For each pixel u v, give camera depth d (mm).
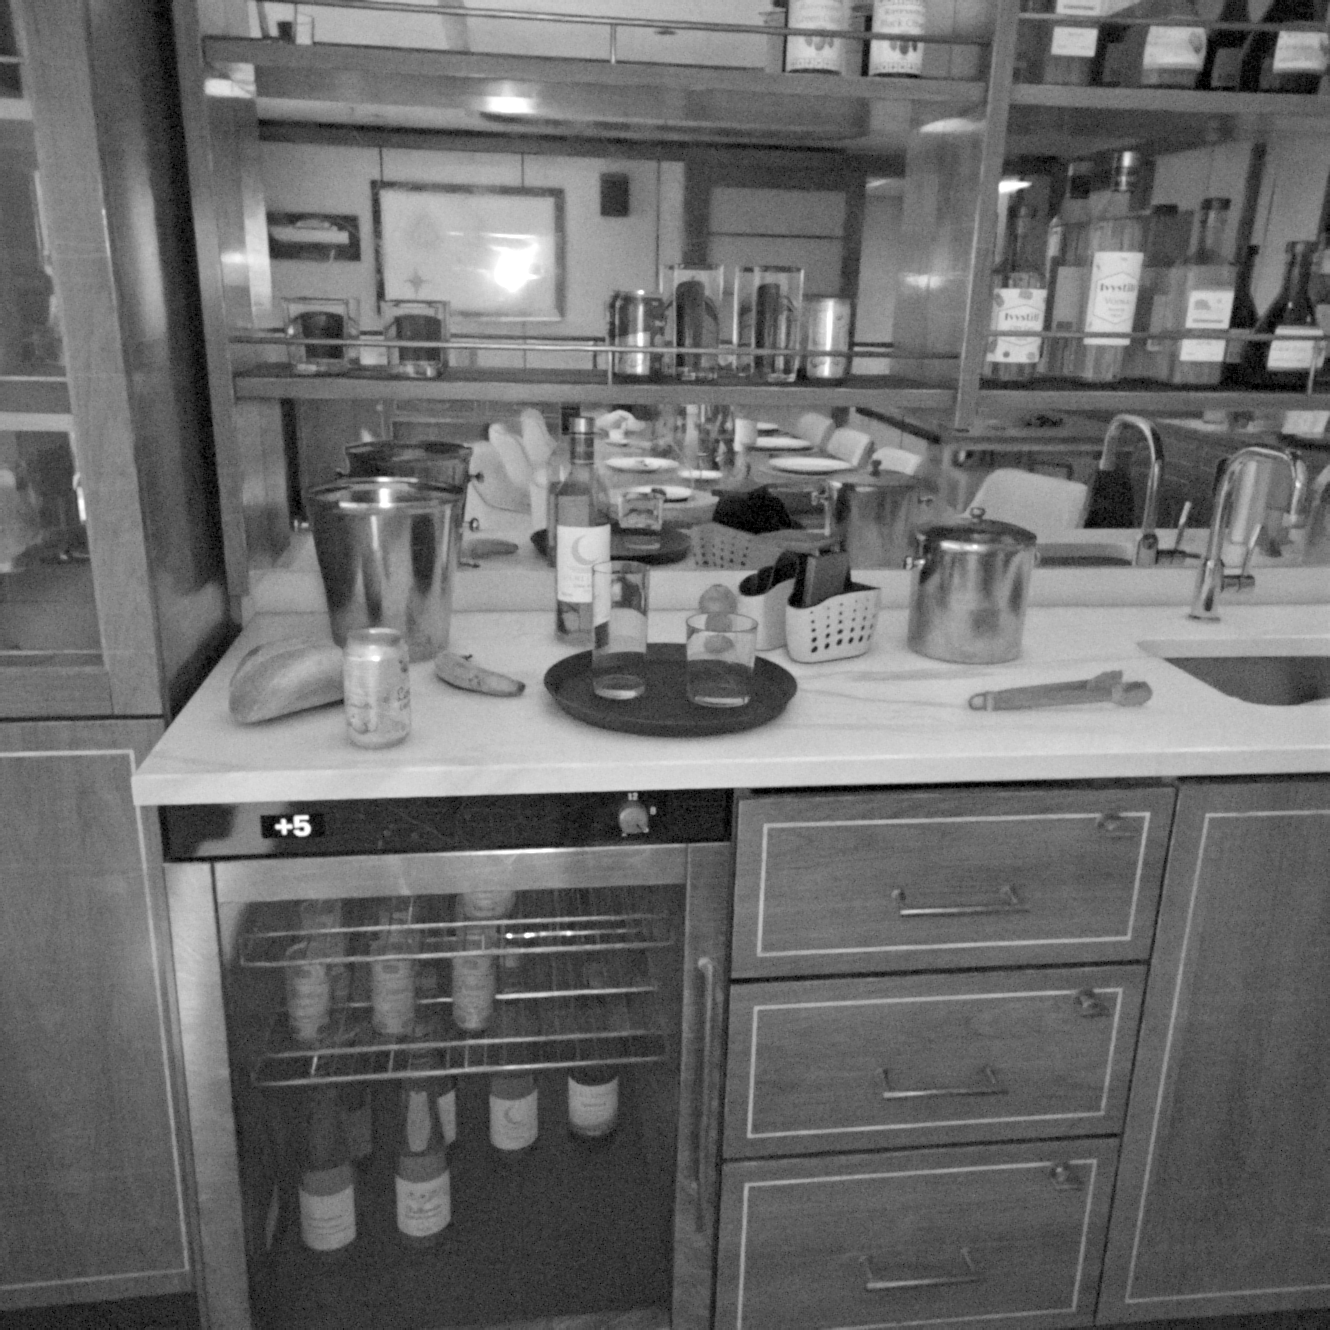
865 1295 1501
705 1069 1318
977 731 1337
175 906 1223
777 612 1603
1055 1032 1419
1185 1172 1509
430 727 1302
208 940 1239
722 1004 1346
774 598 1591
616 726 1294
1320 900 1412
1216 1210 1535
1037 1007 1405
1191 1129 1490
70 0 1131
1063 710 1413
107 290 1208
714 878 1297
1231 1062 1467
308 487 1515
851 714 1379
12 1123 1471
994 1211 1488
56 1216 1518
